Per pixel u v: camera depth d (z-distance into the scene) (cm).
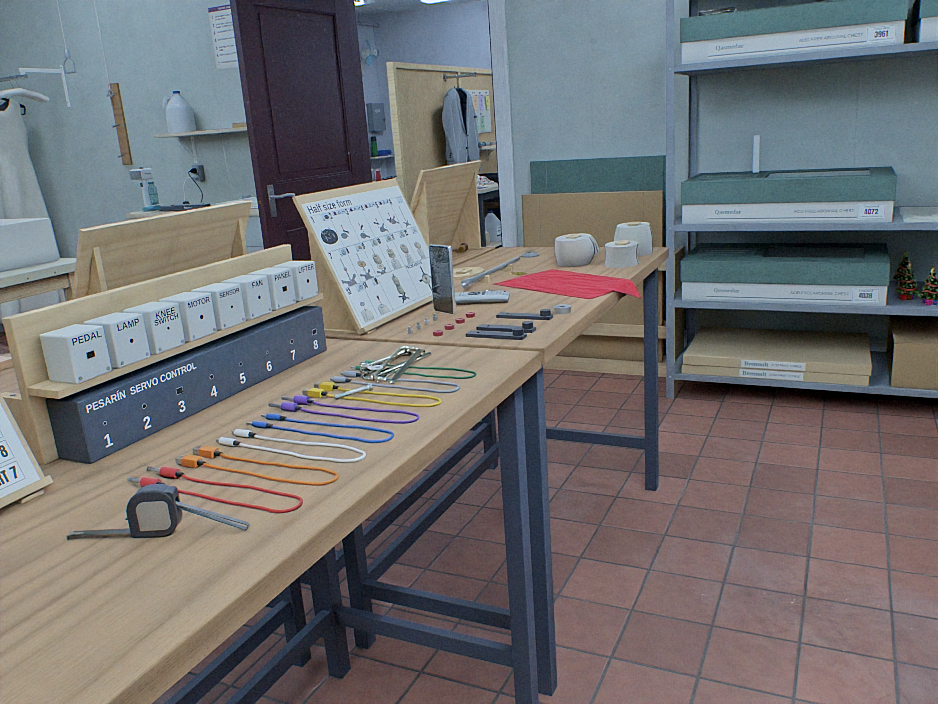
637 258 234.8
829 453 295.9
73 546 90.0
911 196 350.1
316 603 206.4
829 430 316.4
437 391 133.1
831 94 352.4
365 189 195.1
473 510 272.3
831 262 321.2
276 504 96.8
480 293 197.6
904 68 337.8
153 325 122.2
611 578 226.4
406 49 1038.1
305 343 157.3
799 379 338.7
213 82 494.5
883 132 347.8
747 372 347.4
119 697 65.3
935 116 337.9
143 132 530.4
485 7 978.0
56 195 583.4
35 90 562.8
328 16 428.8
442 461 267.4
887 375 338.6
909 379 320.6
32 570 85.4
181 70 502.5
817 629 197.9
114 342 115.8
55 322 114.5
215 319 136.0
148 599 78.4
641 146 394.1
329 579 185.3
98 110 542.3
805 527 245.8
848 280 320.2
